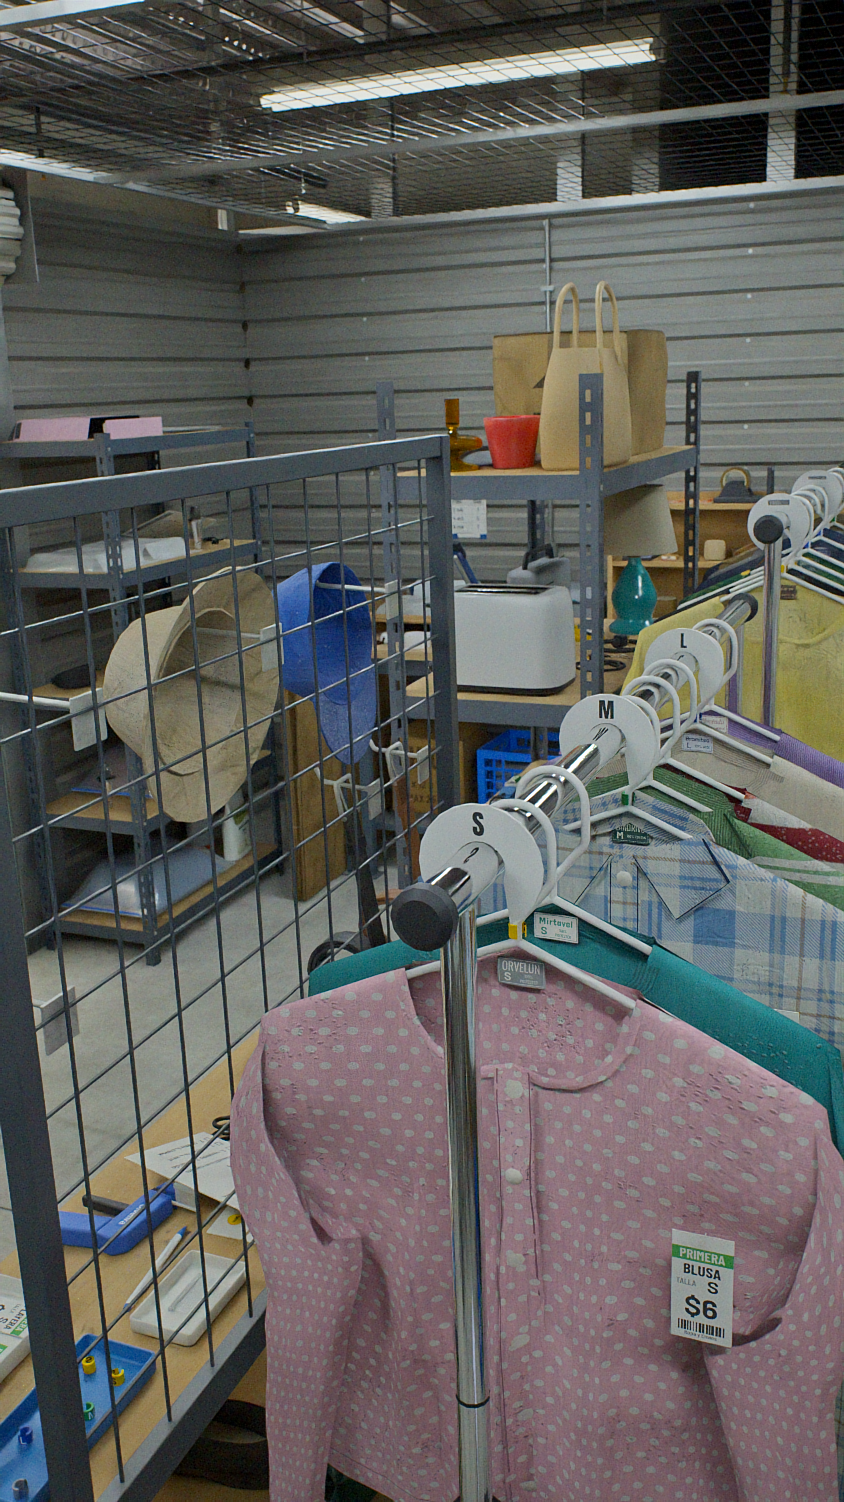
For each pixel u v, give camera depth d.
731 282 4.764
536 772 1.049
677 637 1.493
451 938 0.863
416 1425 1.162
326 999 1.070
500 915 1.095
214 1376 1.272
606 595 5.239
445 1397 1.154
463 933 0.862
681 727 1.434
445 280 5.163
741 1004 1.028
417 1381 1.144
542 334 2.753
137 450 4.108
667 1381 1.049
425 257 5.170
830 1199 0.940
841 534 2.508
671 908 1.289
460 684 2.581
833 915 1.241
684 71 5.095
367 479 1.470
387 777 5.486
